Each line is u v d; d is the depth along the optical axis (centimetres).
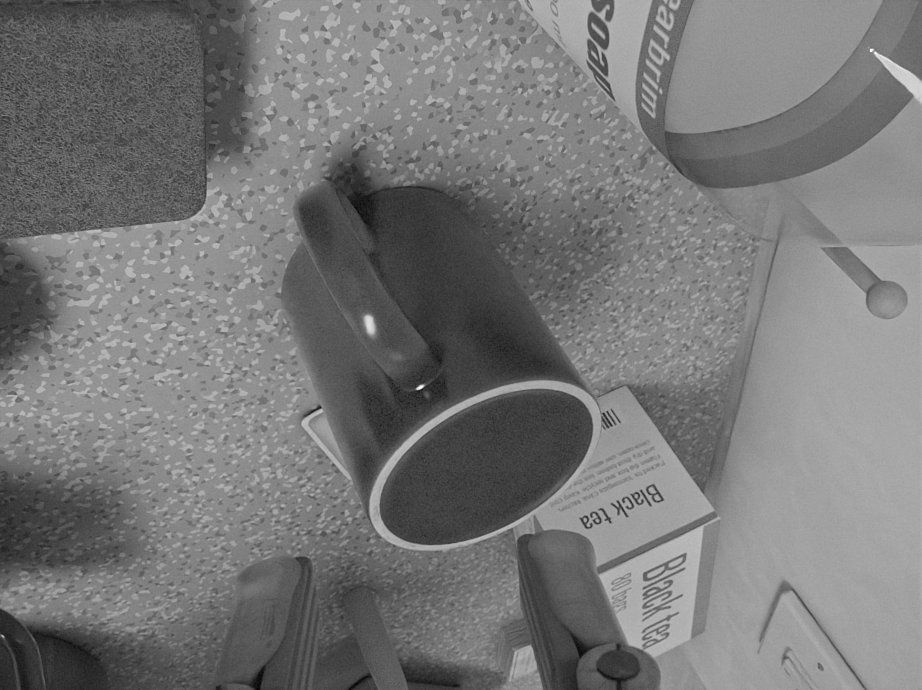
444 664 62.6
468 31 29.9
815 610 53.7
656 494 43.6
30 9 21.8
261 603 15.6
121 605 43.8
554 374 27.9
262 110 28.9
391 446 27.1
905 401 39.6
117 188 25.4
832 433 45.7
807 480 49.5
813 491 49.3
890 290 30.1
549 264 39.1
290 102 29.1
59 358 32.4
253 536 44.1
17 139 23.4
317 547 46.9
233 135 29.1
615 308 43.0
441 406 26.7
